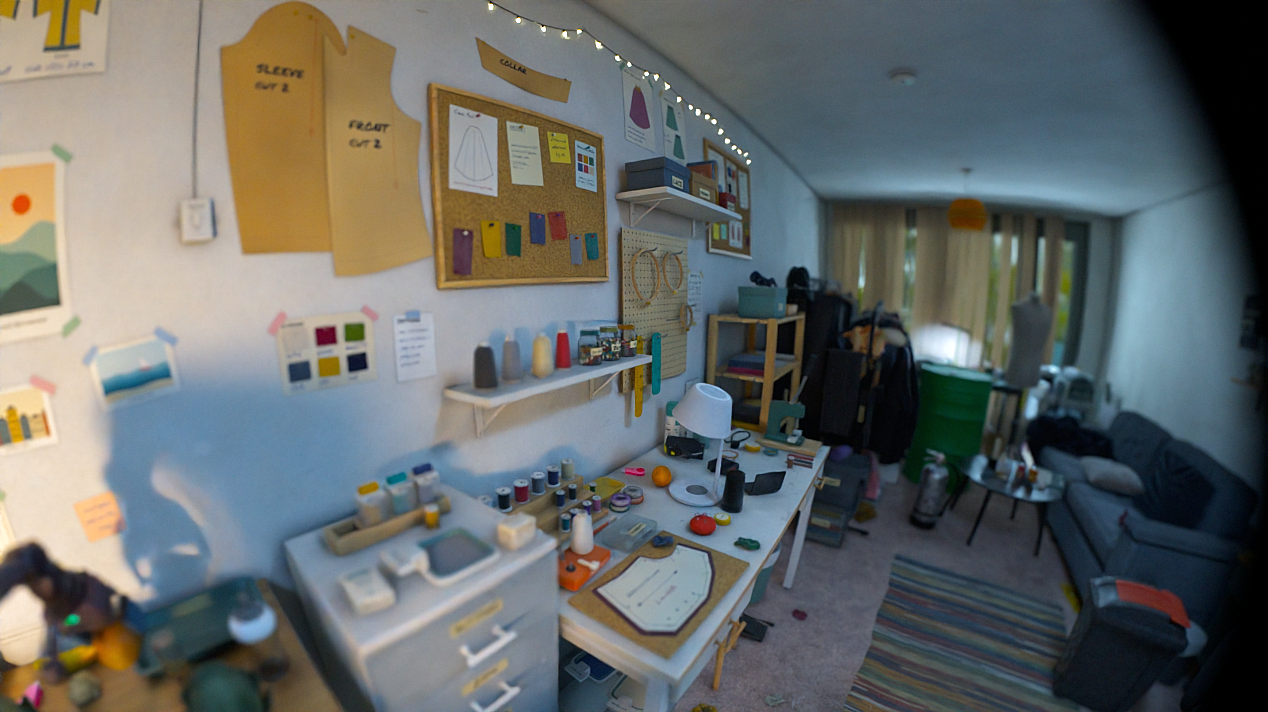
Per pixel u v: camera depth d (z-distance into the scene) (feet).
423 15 2.625
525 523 2.585
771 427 5.834
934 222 10.524
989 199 8.584
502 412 3.963
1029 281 8.628
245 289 2.306
